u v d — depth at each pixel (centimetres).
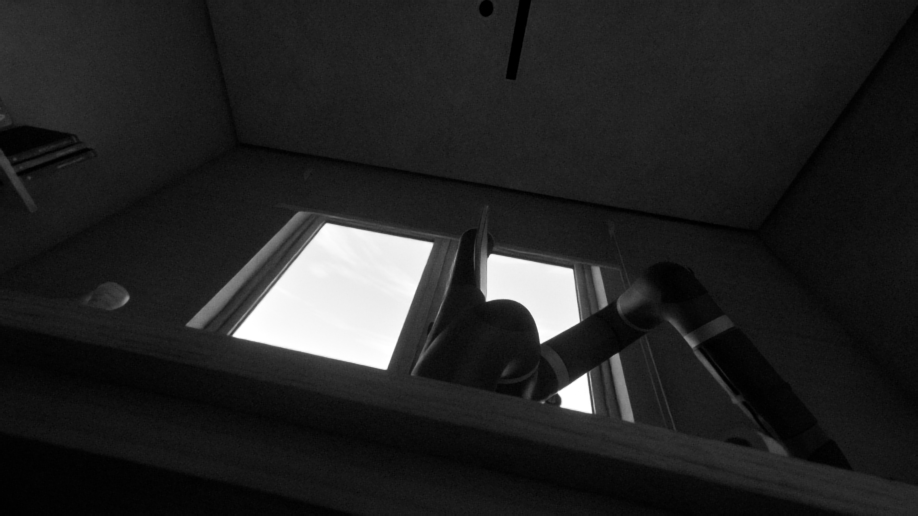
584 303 157.2
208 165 198.9
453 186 208.2
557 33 162.6
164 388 30.8
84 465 43.1
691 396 114.8
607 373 127.9
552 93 175.8
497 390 70.6
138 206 163.4
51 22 126.8
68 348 29.7
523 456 27.5
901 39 148.2
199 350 29.1
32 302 31.2
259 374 28.0
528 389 72.5
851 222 152.1
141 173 166.2
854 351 137.6
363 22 172.7
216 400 30.5
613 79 168.6
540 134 187.0
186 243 147.2
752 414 71.6
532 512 27.0
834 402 118.8
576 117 179.8
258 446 28.6
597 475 27.2
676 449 26.7
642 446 26.6
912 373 123.4
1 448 44.1
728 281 163.8
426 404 27.5
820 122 165.3
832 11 145.4
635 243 180.8
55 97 131.2
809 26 148.7
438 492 27.4
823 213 164.8
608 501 28.1
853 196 153.5
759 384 70.8
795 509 25.3
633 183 192.6
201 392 30.1
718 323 76.0
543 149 190.8
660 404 111.4
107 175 152.2
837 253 155.1
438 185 207.3
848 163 158.5
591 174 193.7
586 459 26.3
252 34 183.7
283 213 170.6
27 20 120.9
